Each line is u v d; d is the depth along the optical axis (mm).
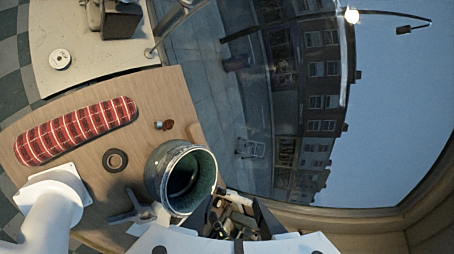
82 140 136
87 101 165
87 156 160
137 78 285
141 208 243
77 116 123
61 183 72
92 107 154
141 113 304
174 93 416
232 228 718
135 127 286
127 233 196
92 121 150
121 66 318
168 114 394
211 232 581
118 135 240
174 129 418
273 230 52
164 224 323
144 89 309
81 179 136
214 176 387
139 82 292
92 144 175
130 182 253
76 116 121
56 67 109
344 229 391
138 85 290
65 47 123
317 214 517
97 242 109
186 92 471
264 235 57
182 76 447
